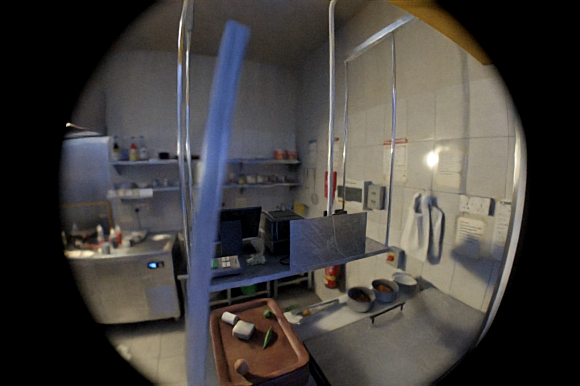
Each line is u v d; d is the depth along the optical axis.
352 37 1.725
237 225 0.802
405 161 1.351
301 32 1.960
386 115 1.473
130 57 2.018
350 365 0.698
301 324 0.966
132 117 2.134
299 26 1.859
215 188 0.222
